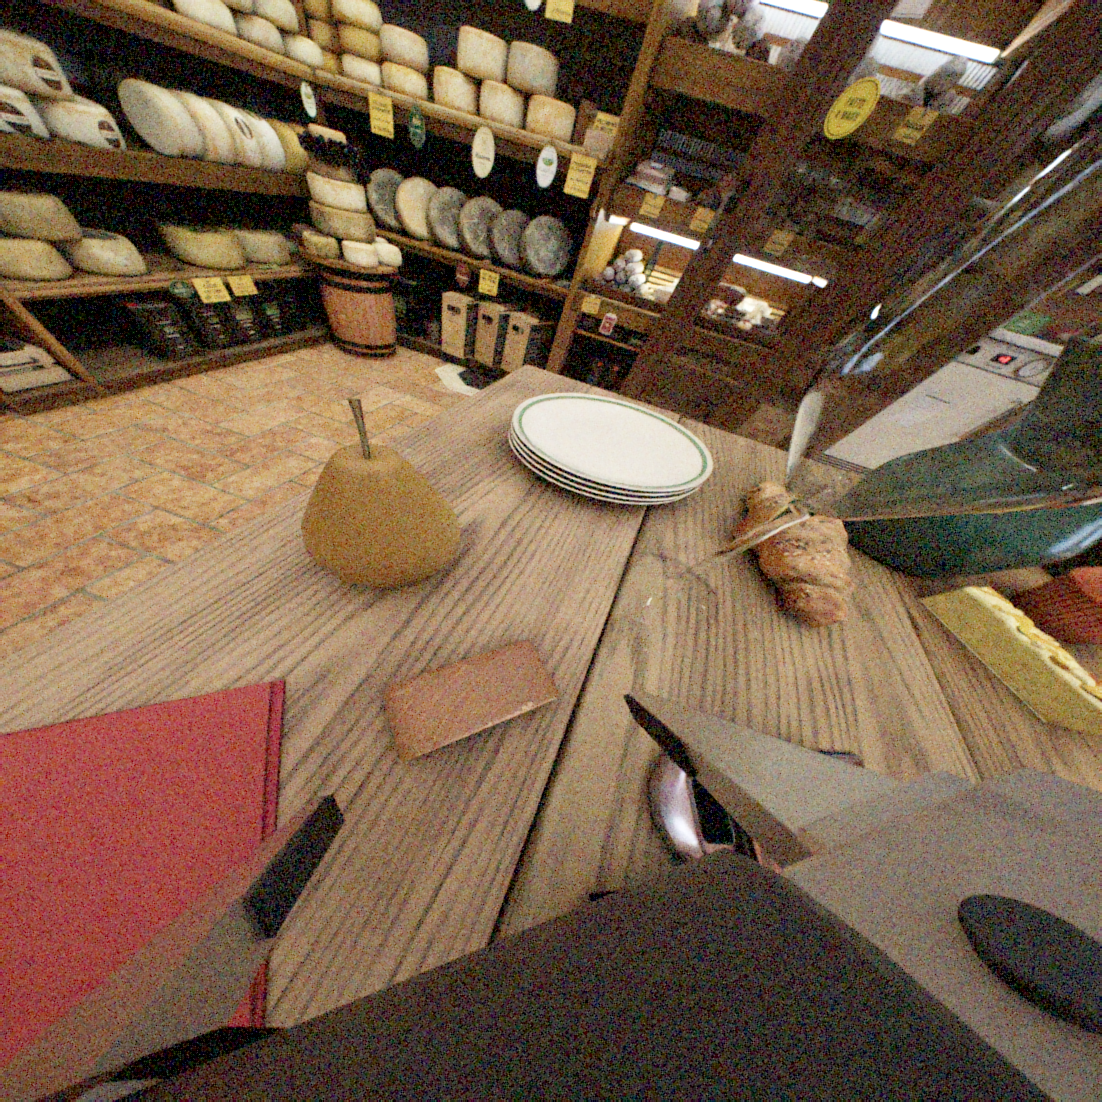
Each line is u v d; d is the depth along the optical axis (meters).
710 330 1.553
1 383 1.041
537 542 0.209
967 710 0.189
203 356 1.433
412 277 1.872
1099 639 0.235
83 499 0.939
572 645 0.166
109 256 1.082
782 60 0.996
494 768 0.126
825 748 0.143
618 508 0.249
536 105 1.196
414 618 0.159
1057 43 0.699
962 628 0.227
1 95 0.810
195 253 1.289
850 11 0.820
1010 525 0.207
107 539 0.878
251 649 0.136
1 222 0.922
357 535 0.121
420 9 1.329
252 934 0.066
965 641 0.226
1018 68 1.062
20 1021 0.074
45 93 0.861
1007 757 0.174
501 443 0.276
